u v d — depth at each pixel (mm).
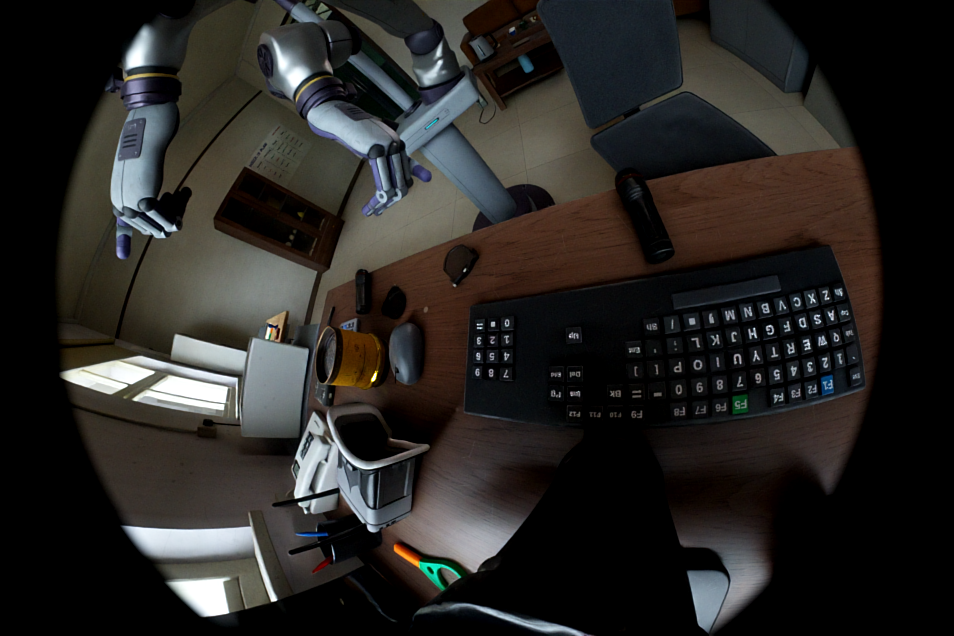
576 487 92
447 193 1783
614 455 122
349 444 296
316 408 538
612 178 970
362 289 488
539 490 183
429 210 1859
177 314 1477
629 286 189
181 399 820
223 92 1710
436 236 1673
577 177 1100
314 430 456
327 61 164
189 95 1118
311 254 2890
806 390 57
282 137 2731
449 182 1825
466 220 1527
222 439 545
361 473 227
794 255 85
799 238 86
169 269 1418
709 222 158
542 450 199
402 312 406
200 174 1697
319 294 3118
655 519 54
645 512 58
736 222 137
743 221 132
